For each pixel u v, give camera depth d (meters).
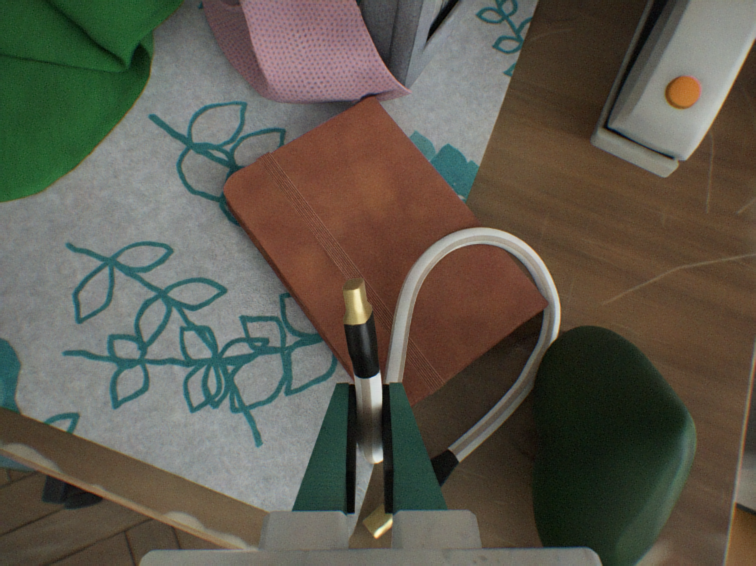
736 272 0.285
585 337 0.218
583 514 0.191
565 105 0.309
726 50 0.259
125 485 0.230
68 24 0.290
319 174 0.264
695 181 0.300
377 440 0.165
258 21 0.259
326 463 0.141
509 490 0.242
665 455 0.173
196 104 0.286
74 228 0.260
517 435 0.249
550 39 0.323
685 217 0.293
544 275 0.259
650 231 0.288
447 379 0.238
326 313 0.243
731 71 0.261
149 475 0.232
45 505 0.891
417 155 0.272
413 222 0.260
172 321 0.250
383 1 0.246
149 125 0.280
